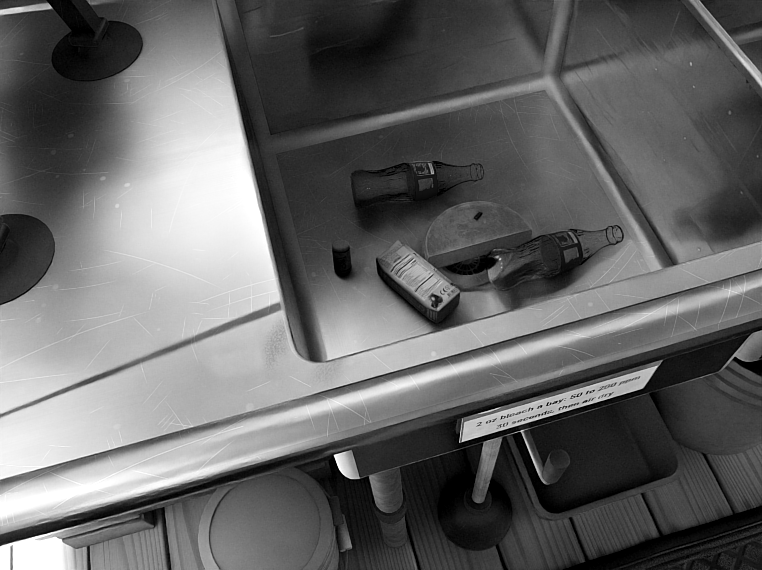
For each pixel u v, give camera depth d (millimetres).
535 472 1284
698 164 721
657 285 486
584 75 922
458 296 809
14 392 471
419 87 972
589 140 951
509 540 1226
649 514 1237
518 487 1275
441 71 959
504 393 400
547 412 681
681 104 722
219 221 545
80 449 443
